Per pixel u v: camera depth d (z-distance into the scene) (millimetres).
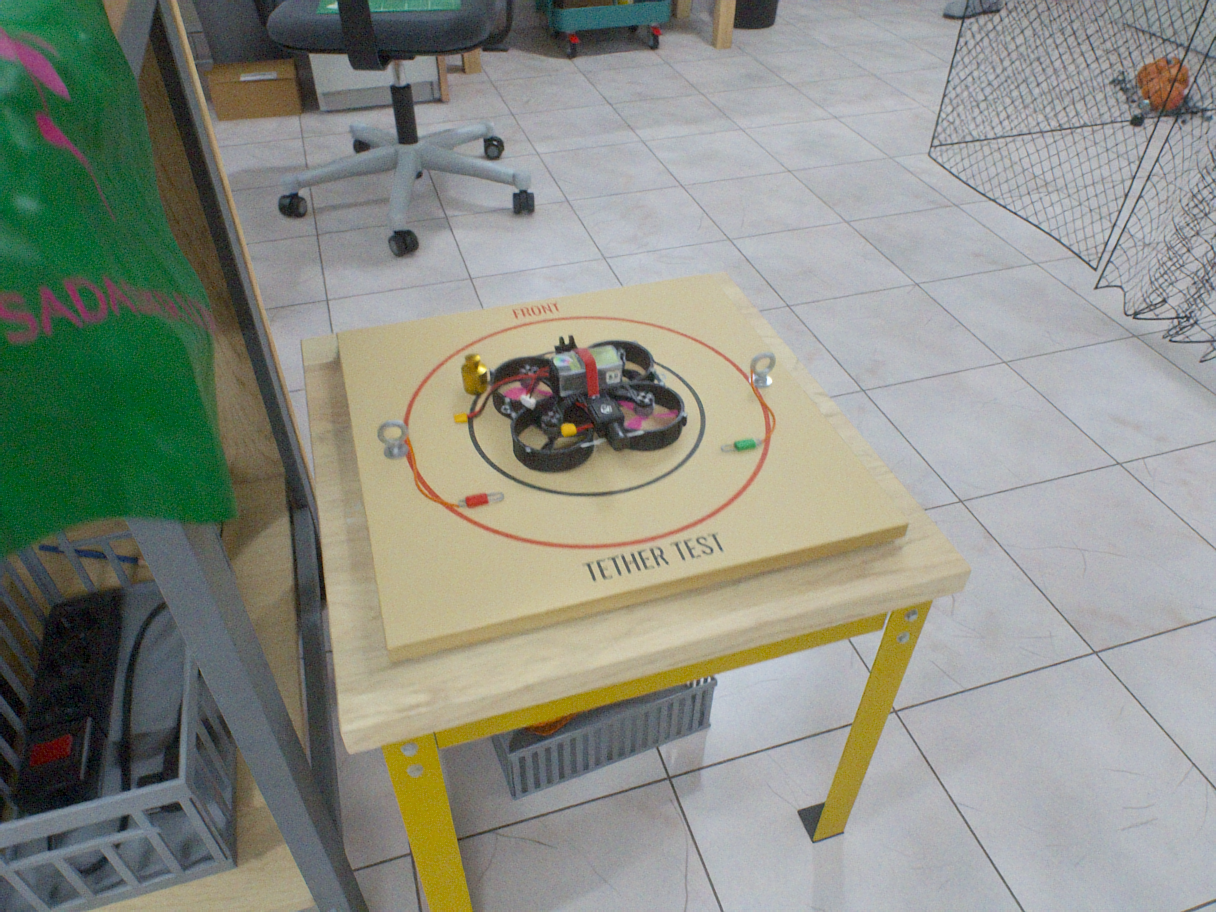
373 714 611
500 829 1012
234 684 557
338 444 826
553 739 987
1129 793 1046
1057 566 1314
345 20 1737
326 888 752
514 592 660
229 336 1031
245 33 2736
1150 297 1888
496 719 664
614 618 674
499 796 1041
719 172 2361
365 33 1753
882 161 2417
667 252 2031
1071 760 1078
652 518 718
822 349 1738
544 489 743
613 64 3020
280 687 919
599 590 661
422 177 2333
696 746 1091
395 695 623
